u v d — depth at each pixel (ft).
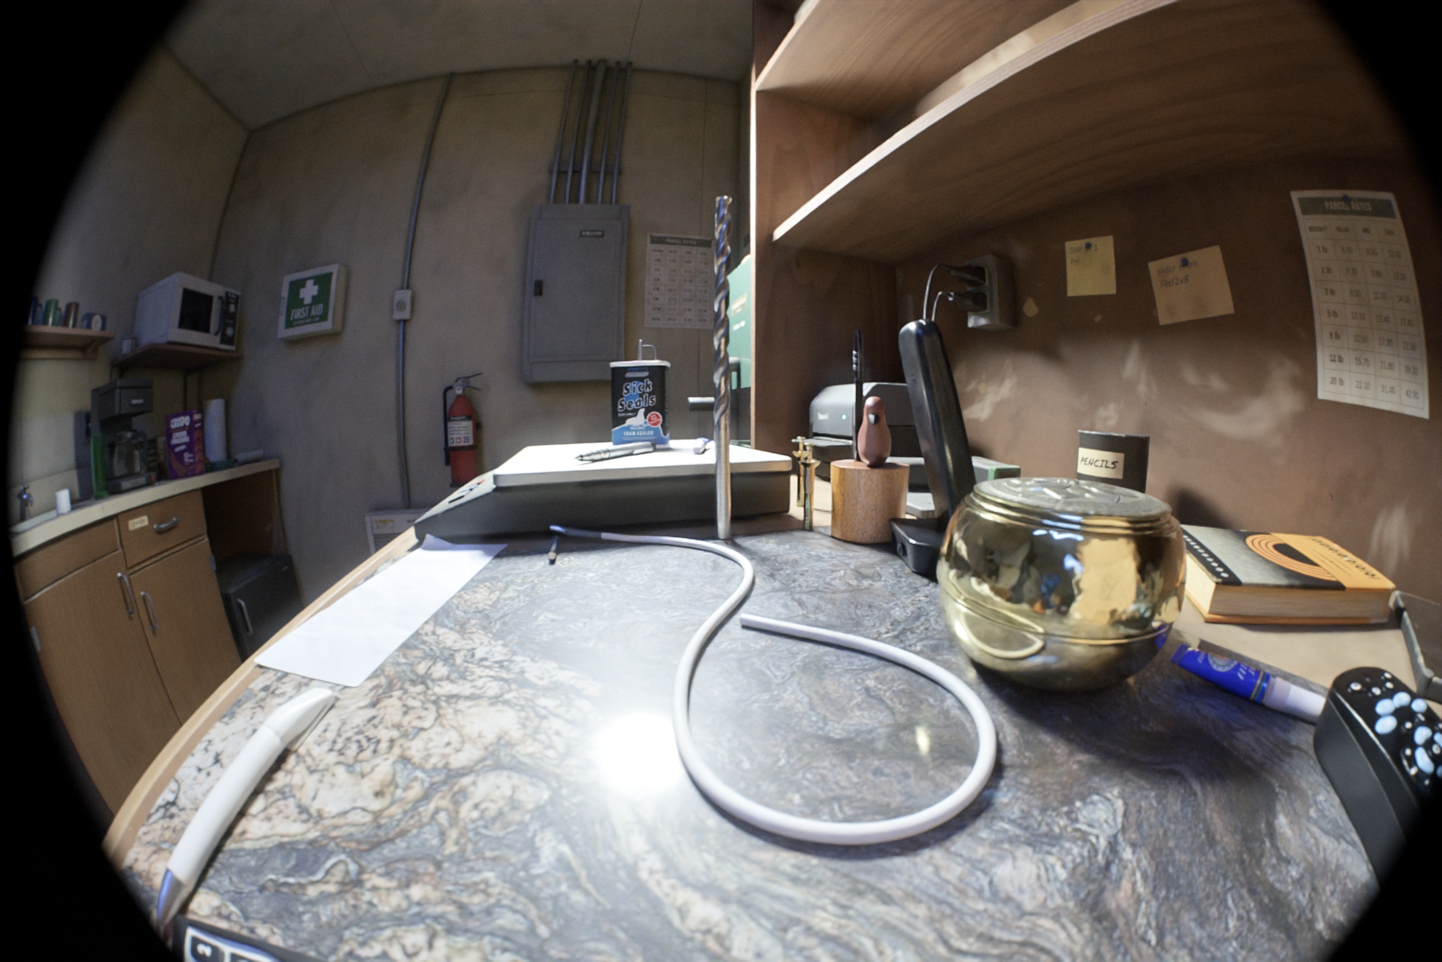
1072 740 0.389
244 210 2.945
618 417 1.826
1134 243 1.214
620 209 4.900
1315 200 0.417
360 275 4.117
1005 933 0.186
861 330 1.290
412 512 4.648
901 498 1.212
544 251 4.669
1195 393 1.098
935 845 0.292
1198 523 1.115
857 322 2.655
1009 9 1.145
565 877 0.256
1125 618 0.387
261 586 3.275
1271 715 0.277
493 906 0.208
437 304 4.616
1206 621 0.568
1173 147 0.782
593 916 0.223
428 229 4.369
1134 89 0.623
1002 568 0.482
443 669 0.535
